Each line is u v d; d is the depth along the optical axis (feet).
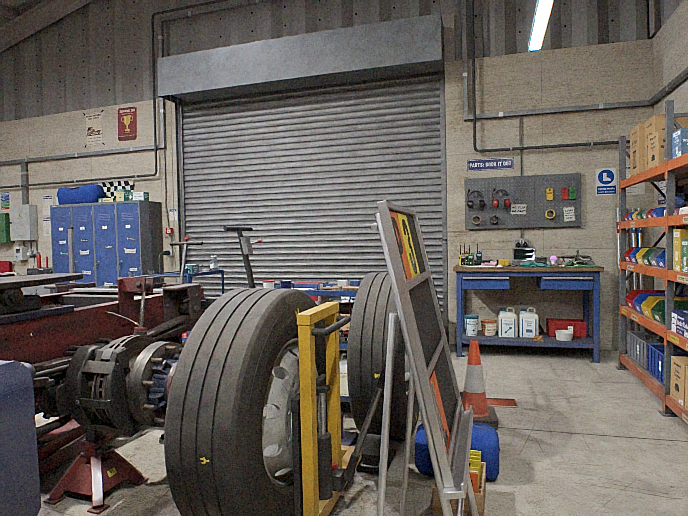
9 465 3.754
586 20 16.093
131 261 20.134
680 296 11.921
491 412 10.162
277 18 19.586
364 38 17.129
